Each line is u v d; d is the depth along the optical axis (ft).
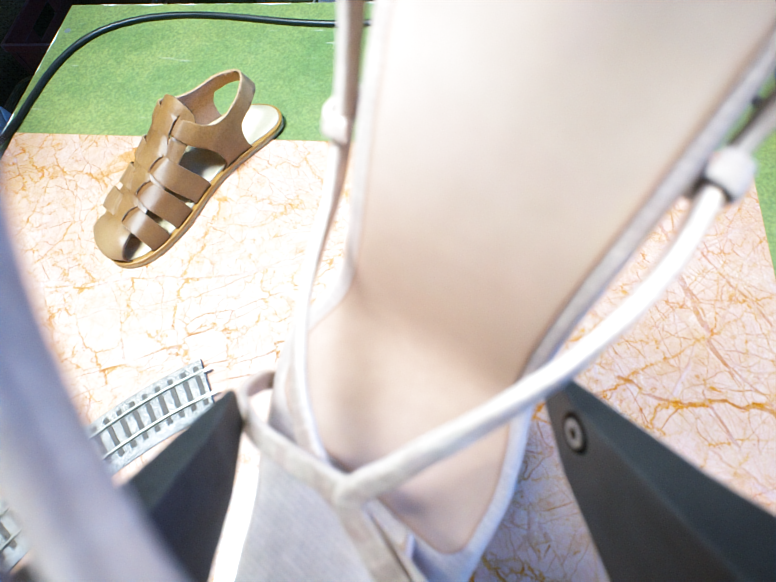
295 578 0.436
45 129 1.527
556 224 0.247
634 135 0.207
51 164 1.454
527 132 0.228
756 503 0.231
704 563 0.215
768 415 0.994
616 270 0.251
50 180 1.428
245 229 1.296
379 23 0.234
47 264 1.308
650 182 0.213
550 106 0.217
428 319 0.381
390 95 0.250
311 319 0.455
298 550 0.439
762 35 0.173
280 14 1.647
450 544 0.423
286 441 0.345
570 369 0.230
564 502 0.963
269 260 1.250
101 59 1.637
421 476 0.434
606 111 0.207
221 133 1.264
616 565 0.290
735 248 1.147
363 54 1.533
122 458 1.065
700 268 1.135
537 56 0.209
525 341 0.324
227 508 0.336
